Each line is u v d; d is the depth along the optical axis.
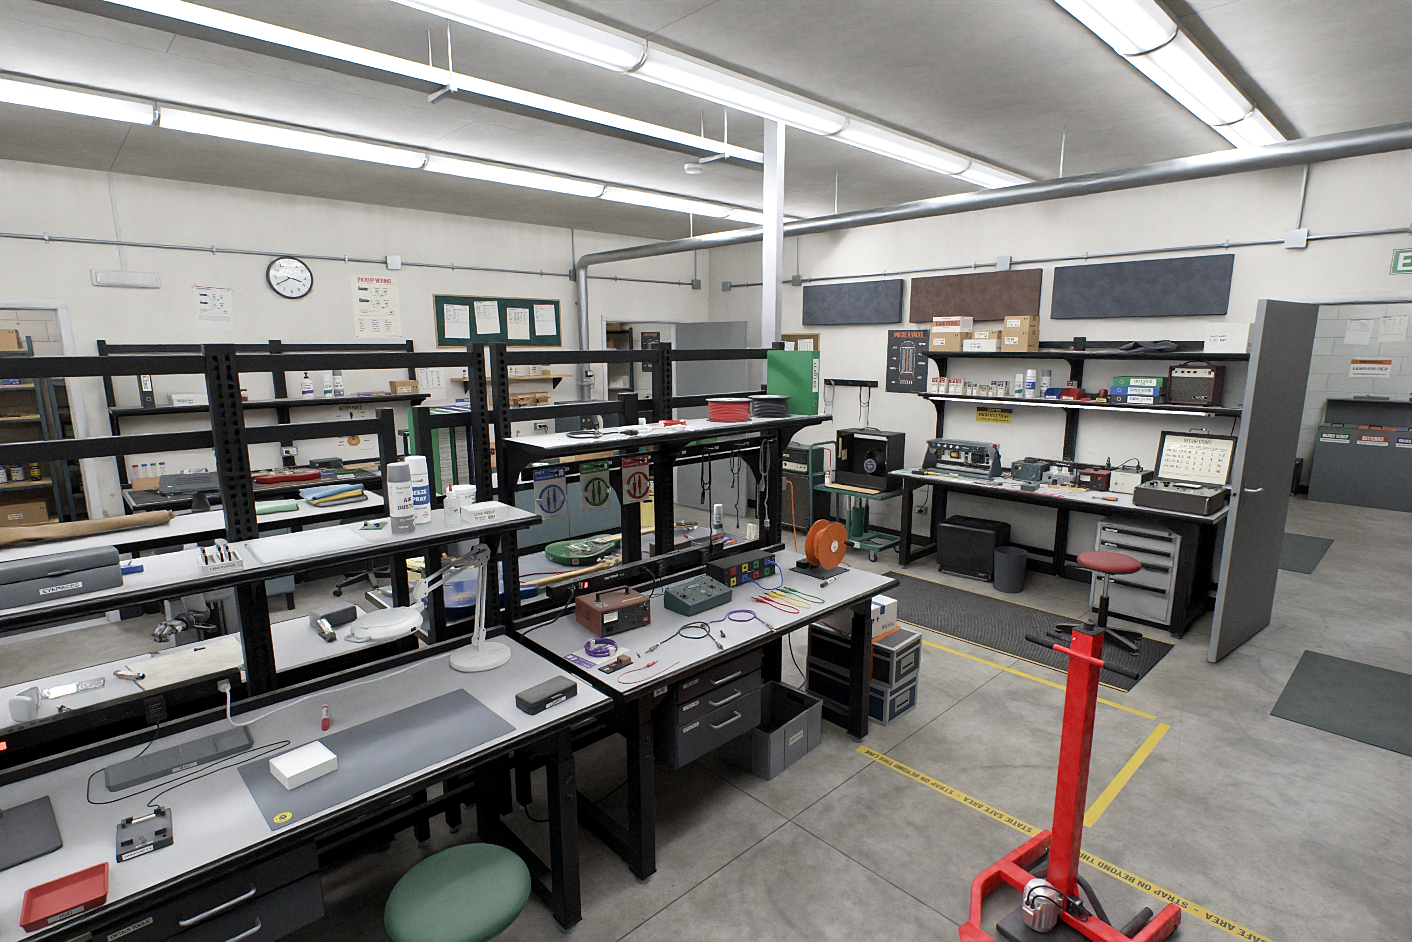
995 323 5.737
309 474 4.916
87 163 4.258
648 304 7.495
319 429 2.197
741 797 2.916
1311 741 3.309
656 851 2.608
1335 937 2.222
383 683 2.243
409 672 2.317
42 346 7.082
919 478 5.539
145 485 4.663
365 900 2.383
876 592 3.079
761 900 2.377
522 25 2.273
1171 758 3.178
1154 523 4.698
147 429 4.772
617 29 2.460
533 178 4.467
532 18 2.262
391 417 2.331
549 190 5.054
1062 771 2.168
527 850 2.455
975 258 5.786
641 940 2.220
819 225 4.664
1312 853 2.586
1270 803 2.866
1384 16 2.386
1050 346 5.403
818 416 3.281
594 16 2.365
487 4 2.162
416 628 1.997
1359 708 3.596
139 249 4.617
